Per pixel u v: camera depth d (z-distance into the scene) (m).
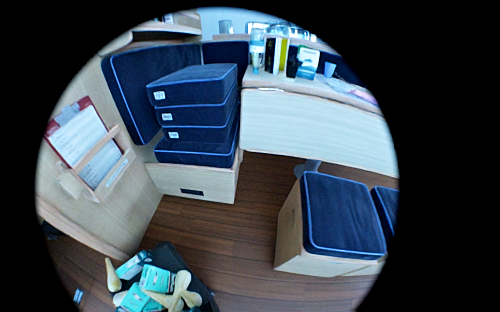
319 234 0.403
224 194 0.878
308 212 0.467
